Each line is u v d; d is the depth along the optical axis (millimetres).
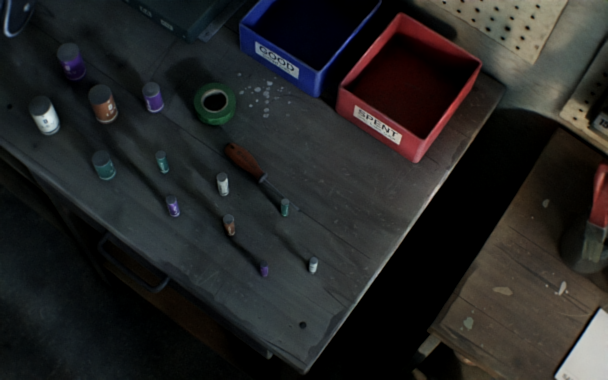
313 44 1229
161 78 1197
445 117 1128
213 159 1147
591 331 1068
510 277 1097
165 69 1203
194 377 1904
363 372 1929
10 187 1883
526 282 1095
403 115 1186
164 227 1102
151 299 1793
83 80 1189
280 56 1153
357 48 1220
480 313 1075
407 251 1849
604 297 1091
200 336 1765
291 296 1072
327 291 1077
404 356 1684
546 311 1080
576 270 1106
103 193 1117
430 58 1221
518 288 1091
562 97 1160
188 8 1202
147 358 1916
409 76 1214
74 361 1901
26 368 1886
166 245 1092
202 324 1776
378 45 1176
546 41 1071
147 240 1093
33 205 1868
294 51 1222
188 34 1194
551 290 1092
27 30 1222
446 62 1203
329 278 1085
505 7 1062
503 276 1097
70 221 1542
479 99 1209
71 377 1885
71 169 1130
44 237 2025
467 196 1589
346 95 1123
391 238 1112
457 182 1571
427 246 1909
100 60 1205
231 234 1095
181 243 1094
